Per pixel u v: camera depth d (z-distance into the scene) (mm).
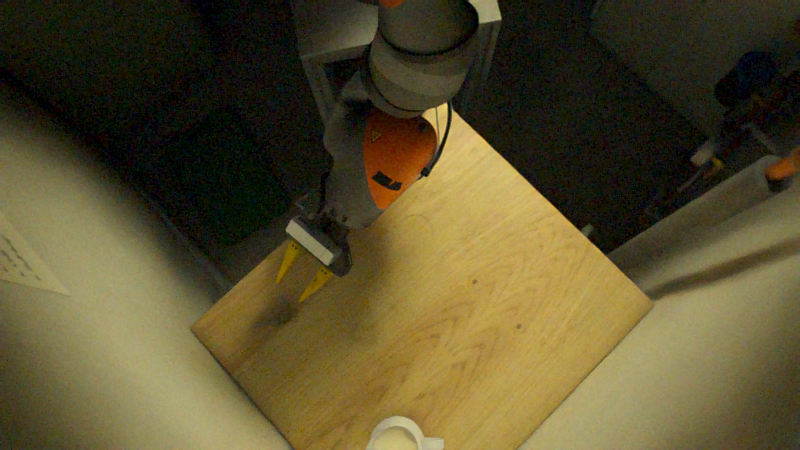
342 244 1118
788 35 1635
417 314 1190
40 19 1601
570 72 2259
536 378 1163
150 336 957
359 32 1401
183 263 1735
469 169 1249
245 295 1201
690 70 2017
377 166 1025
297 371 1171
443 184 1243
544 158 2192
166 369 898
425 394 1159
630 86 2245
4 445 455
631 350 1061
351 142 1034
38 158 1260
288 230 1084
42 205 1022
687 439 604
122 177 2053
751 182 836
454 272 1206
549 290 1197
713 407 615
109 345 785
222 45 2296
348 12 1411
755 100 1694
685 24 1890
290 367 1172
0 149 1074
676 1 1850
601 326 1182
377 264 1211
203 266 2005
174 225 2057
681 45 1967
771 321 674
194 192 2152
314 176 2188
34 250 826
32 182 1080
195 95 2257
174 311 1211
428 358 1173
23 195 977
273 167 2197
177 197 2178
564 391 1158
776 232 935
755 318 719
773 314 685
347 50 1404
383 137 1016
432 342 1179
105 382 688
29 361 583
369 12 1411
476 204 1234
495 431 1144
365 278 1206
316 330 1186
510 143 2205
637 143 2200
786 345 596
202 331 1188
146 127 2233
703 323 861
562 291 1196
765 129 1970
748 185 845
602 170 2181
